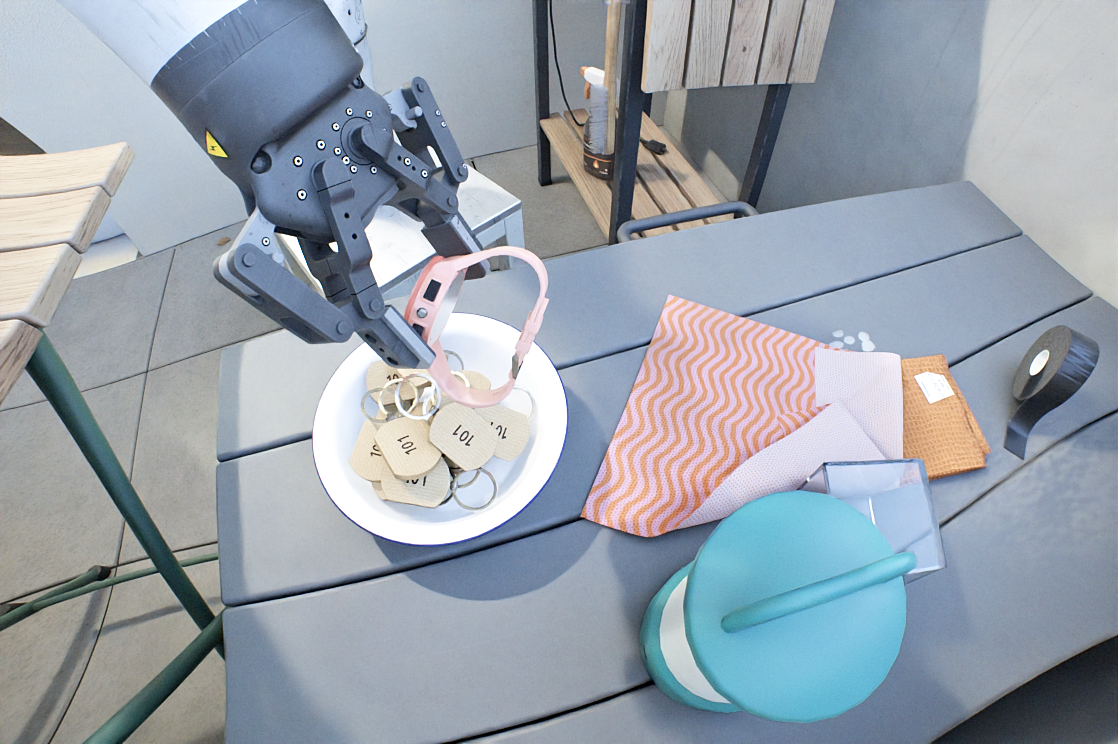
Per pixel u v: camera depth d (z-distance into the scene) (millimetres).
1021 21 528
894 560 153
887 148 822
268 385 409
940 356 423
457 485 331
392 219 714
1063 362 345
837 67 864
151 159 1099
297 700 266
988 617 296
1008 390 416
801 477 340
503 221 741
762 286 484
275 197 170
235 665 274
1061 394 350
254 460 368
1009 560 319
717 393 412
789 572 180
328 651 288
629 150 816
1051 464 367
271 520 340
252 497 349
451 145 249
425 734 262
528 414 385
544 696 281
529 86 1403
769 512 202
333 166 183
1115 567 316
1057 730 325
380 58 1179
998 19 548
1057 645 285
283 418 391
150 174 1127
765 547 190
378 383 375
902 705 266
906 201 585
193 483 894
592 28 1311
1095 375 427
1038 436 385
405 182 223
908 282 496
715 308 466
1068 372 344
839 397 407
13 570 772
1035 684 382
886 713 264
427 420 332
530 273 487
